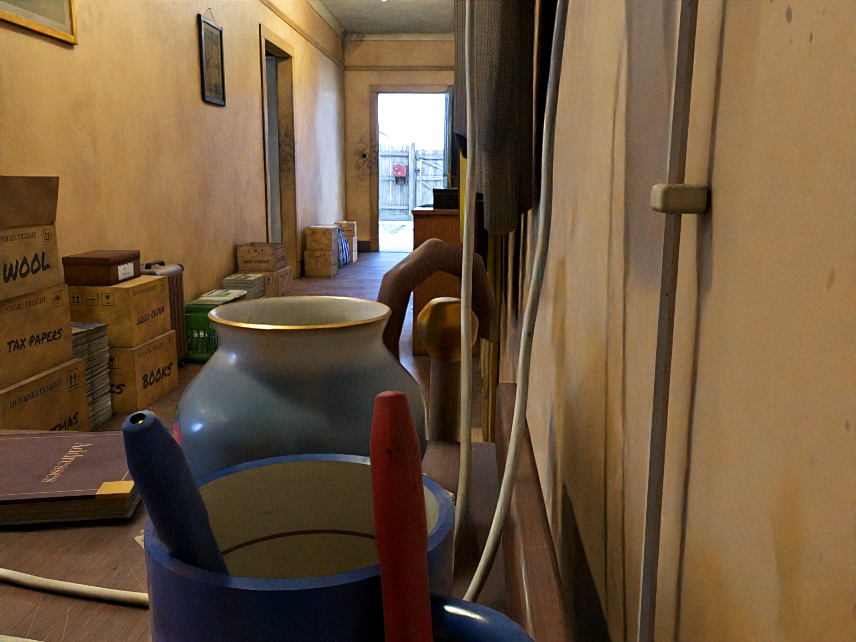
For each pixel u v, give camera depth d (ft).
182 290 12.437
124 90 12.178
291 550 0.786
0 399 7.191
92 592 1.070
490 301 1.905
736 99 0.606
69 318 8.467
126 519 1.313
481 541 1.249
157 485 0.521
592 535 1.263
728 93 0.626
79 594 1.075
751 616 0.555
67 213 10.548
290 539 0.784
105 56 11.558
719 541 0.626
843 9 0.436
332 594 0.539
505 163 2.108
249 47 18.718
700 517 0.677
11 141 9.288
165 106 13.761
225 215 17.113
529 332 1.028
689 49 0.657
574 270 1.548
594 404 1.264
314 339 1.136
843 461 0.422
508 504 0.983
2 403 7.210
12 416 7.364
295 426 1.098
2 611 1.048
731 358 0.603
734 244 0.602
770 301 0.527
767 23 0.547
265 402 1.116
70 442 1.549
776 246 0.519
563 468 1.668
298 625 0.538
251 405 1.117
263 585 0.534
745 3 0.593
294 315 1.394
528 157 2.122
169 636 0.577
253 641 0.541
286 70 22.830
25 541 1.245
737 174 0.599
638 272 0.947
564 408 1.669
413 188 57.235
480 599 1.078
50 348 8.125
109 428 9.637
